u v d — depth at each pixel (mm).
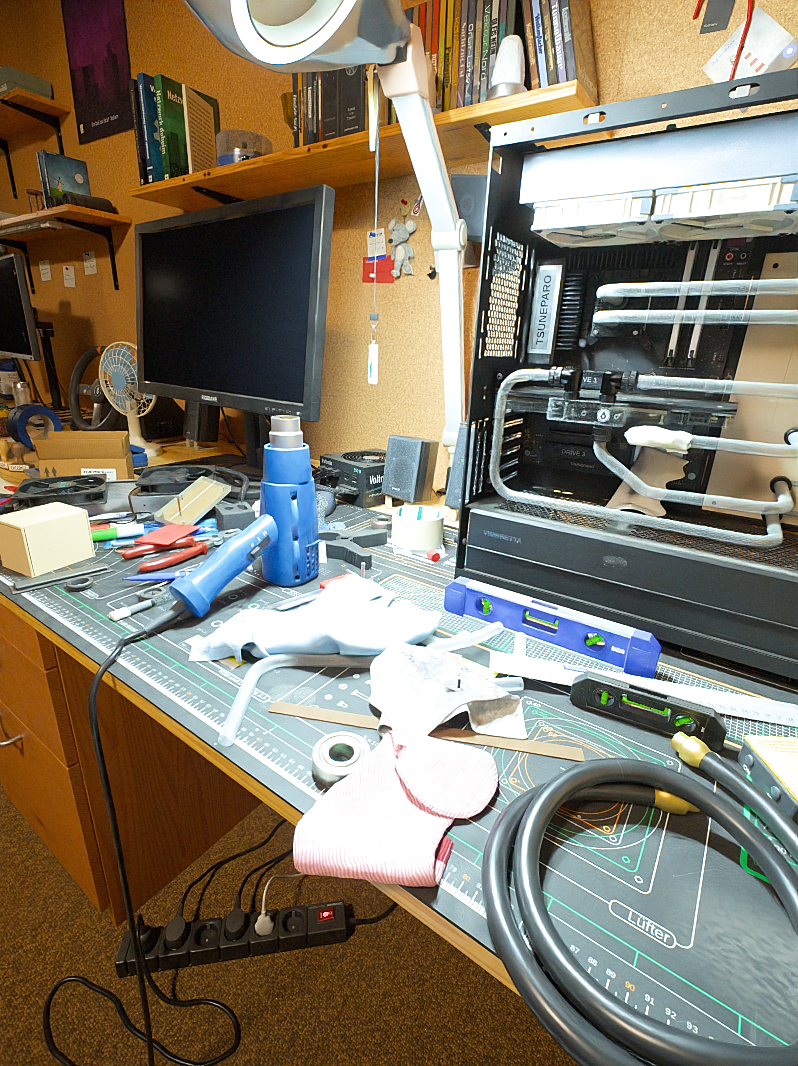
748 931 306
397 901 341
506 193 592
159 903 1019
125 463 1089
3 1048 805
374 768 395
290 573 699
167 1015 852
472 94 875
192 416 1519
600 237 583
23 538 689
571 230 571
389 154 1000
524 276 689
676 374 663
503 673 540
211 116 1309
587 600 621
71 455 1050
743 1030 261
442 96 904
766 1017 266
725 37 775
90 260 1921
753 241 587
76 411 1637
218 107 1378
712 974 284
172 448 1563
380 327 1261
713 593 543
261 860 1110
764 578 514
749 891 329
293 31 531
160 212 1624
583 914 312
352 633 578
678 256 629
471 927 302
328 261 845
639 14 826
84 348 2116
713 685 533
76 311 2077
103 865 918
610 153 502
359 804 369
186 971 911
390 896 344
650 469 677
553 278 678
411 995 890
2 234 1942
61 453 1042
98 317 1993
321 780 395
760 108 773
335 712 471
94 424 1610
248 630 552
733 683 538
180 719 457
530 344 717
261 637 559
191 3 451
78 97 1708
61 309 2143
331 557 807
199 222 1016
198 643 551
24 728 916
